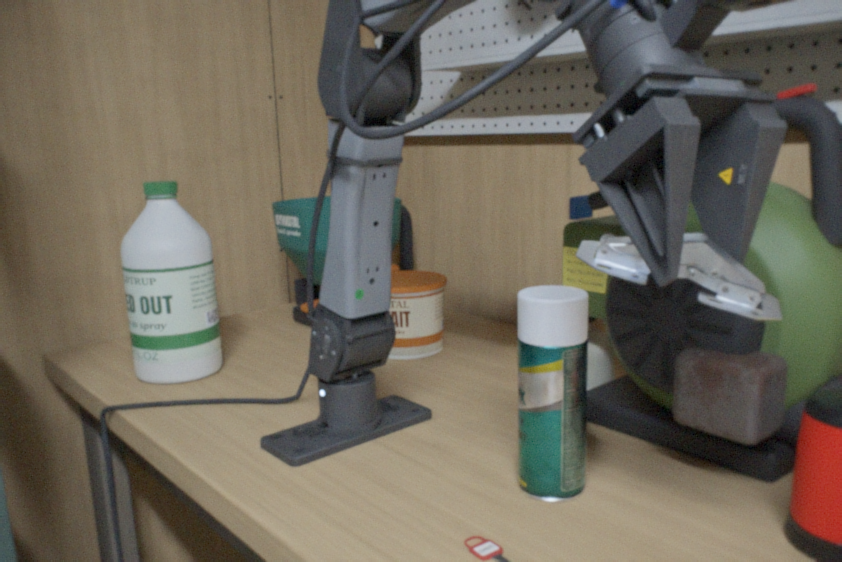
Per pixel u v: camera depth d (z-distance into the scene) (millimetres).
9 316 1172
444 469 727
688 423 656
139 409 914
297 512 654
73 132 1196
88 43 1192
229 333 1251
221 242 1392
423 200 1384
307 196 1501
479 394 928
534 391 640
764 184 450
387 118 712
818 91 810
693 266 447
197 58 1313
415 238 1419
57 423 1243
